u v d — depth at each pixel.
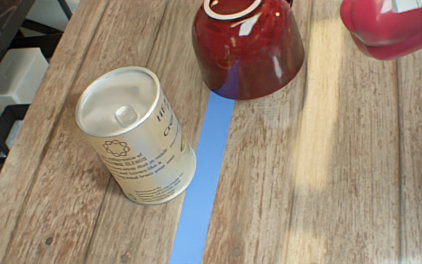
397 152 0.536
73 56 0.763
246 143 0.592
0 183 0.656
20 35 2.080
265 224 0.529
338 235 0.501
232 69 0.597
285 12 0.596
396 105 0.569
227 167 0.580
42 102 0.723
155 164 0.534
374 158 0.539
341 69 0.619
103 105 0.527
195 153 0.602
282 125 0.594
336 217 0.512
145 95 0.520
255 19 0.579
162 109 0.516
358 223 0.503
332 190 0.531
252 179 0.563
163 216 0.565
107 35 0.770
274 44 0.586
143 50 0.729
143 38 0.744
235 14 0.579
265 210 0.538
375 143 0.549
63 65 0.758
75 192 0.615
